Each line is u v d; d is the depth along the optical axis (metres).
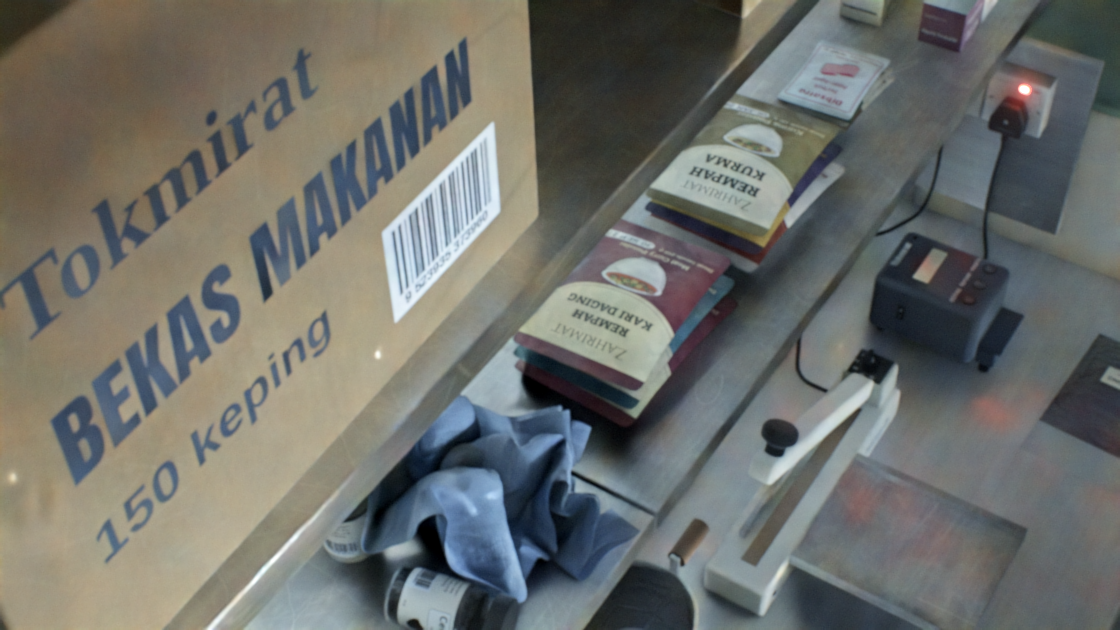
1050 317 2.252
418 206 0.754
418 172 0.744
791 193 1.540
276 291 0.674
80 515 0.611
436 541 1.304
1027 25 1.814
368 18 0.660
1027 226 2.456
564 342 1.380
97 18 0.521
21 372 0.551
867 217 1.569
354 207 0.705
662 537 2.000
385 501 1.273
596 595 1.263
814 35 1.791
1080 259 2.437
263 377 0.689
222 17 0.577
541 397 1.413
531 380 1.428
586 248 0.887
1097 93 2.261
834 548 1.910
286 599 1.267
